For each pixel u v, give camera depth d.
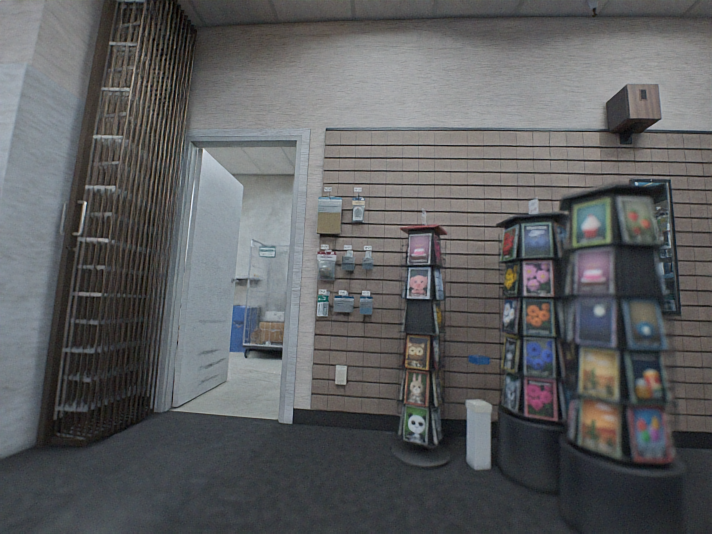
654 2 2.145
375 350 2.109
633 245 1.166
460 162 2.216
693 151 2.098
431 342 1.714
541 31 2.308
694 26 2.222
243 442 1.796
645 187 1.151
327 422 2.094
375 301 2.148
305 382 2.140
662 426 1.073
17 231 1.512
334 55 2.415
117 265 1.927
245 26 2.510
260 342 4.535
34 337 1.605
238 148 4.631
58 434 1.624
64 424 1.670
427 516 1.220
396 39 2.391
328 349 2.147
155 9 1.966
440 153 2.235
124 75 1.837
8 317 1.484
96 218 1.766
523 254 1.573
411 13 2.355
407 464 1.613
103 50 1.811
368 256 2.165
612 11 2.238
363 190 2.247
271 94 2.418
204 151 2.545
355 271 2.183
